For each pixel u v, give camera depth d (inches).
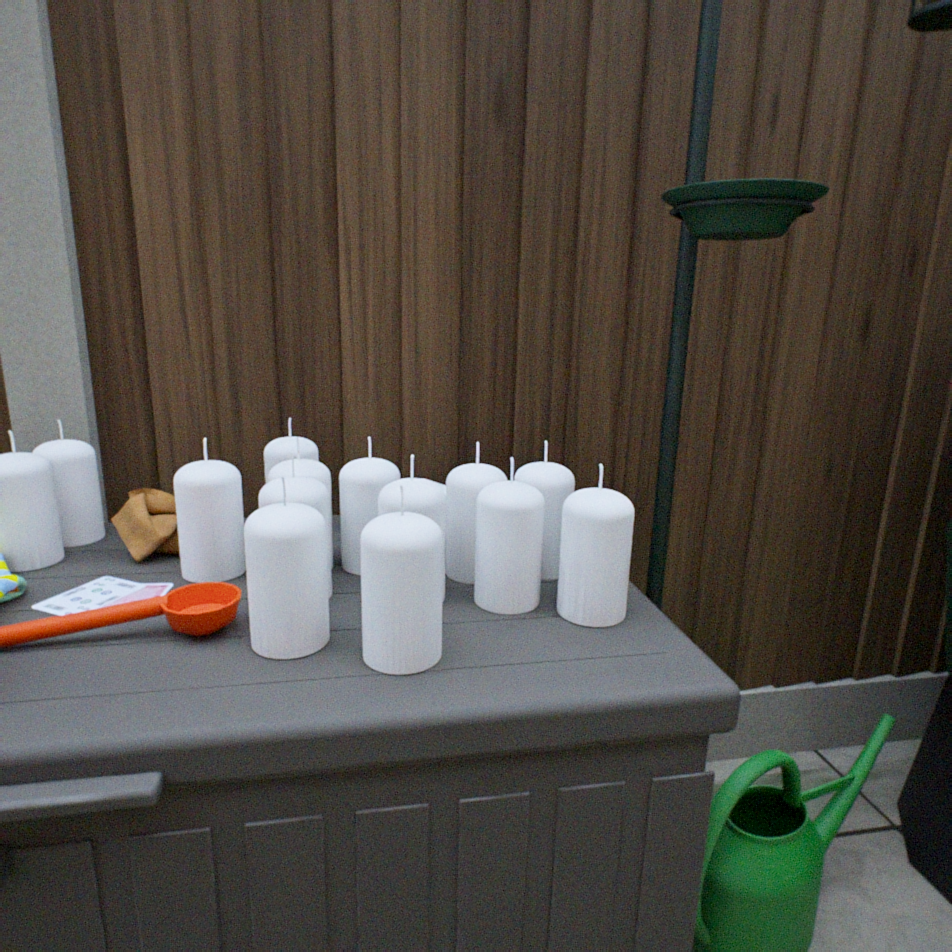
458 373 42.32
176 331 38.55
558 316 42.42
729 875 34.81
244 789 19.99
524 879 22.62
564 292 42.16
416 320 40.66
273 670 22.14
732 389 45.54
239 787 19.95
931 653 55.14
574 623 25.95
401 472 43.32
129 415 39.31
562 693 21.18
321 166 37.85
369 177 38.38
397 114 38.04
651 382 44.57
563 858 22.68
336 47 36.25
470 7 36.88
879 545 51.13
